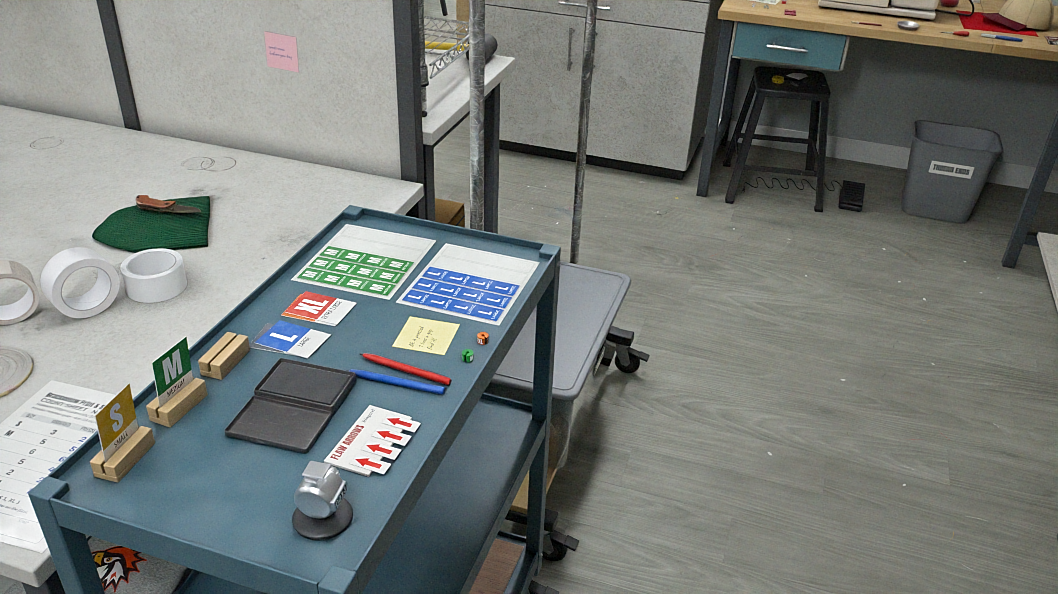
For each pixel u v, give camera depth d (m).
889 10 3.199
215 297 1.560
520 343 2.092
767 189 3.713
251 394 1.164
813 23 3.132
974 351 2.808
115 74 2.083
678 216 3.488
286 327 1.285
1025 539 2.168
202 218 1.760
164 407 1.101
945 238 3.415
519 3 3.525
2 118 2.168
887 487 2.299
